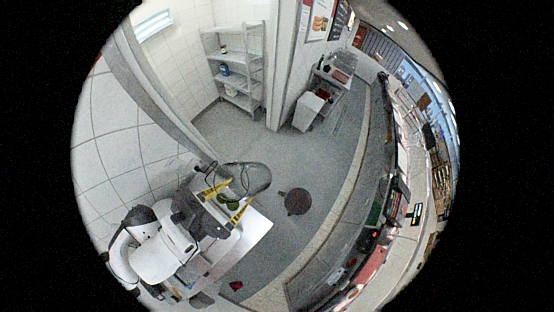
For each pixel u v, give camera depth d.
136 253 0.058
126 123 0.187
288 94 1.256
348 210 1.213
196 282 0.383
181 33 0.653
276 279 0.999
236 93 1.909
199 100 1.737
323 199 1.470
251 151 1.737
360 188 1.261
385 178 0.921
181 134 0.445
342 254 0.727
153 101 0.246
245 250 0.540
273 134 1.853
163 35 0.484
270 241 1.257
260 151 1.739
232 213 0.630
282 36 0.584
